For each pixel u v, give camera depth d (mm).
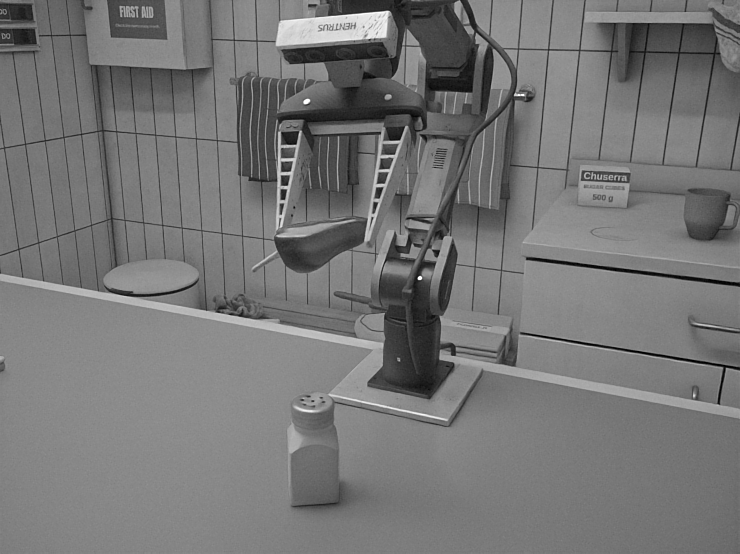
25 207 2330
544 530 687
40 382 945
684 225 1666
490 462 789
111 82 2522
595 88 1968
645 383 1524
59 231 2470
